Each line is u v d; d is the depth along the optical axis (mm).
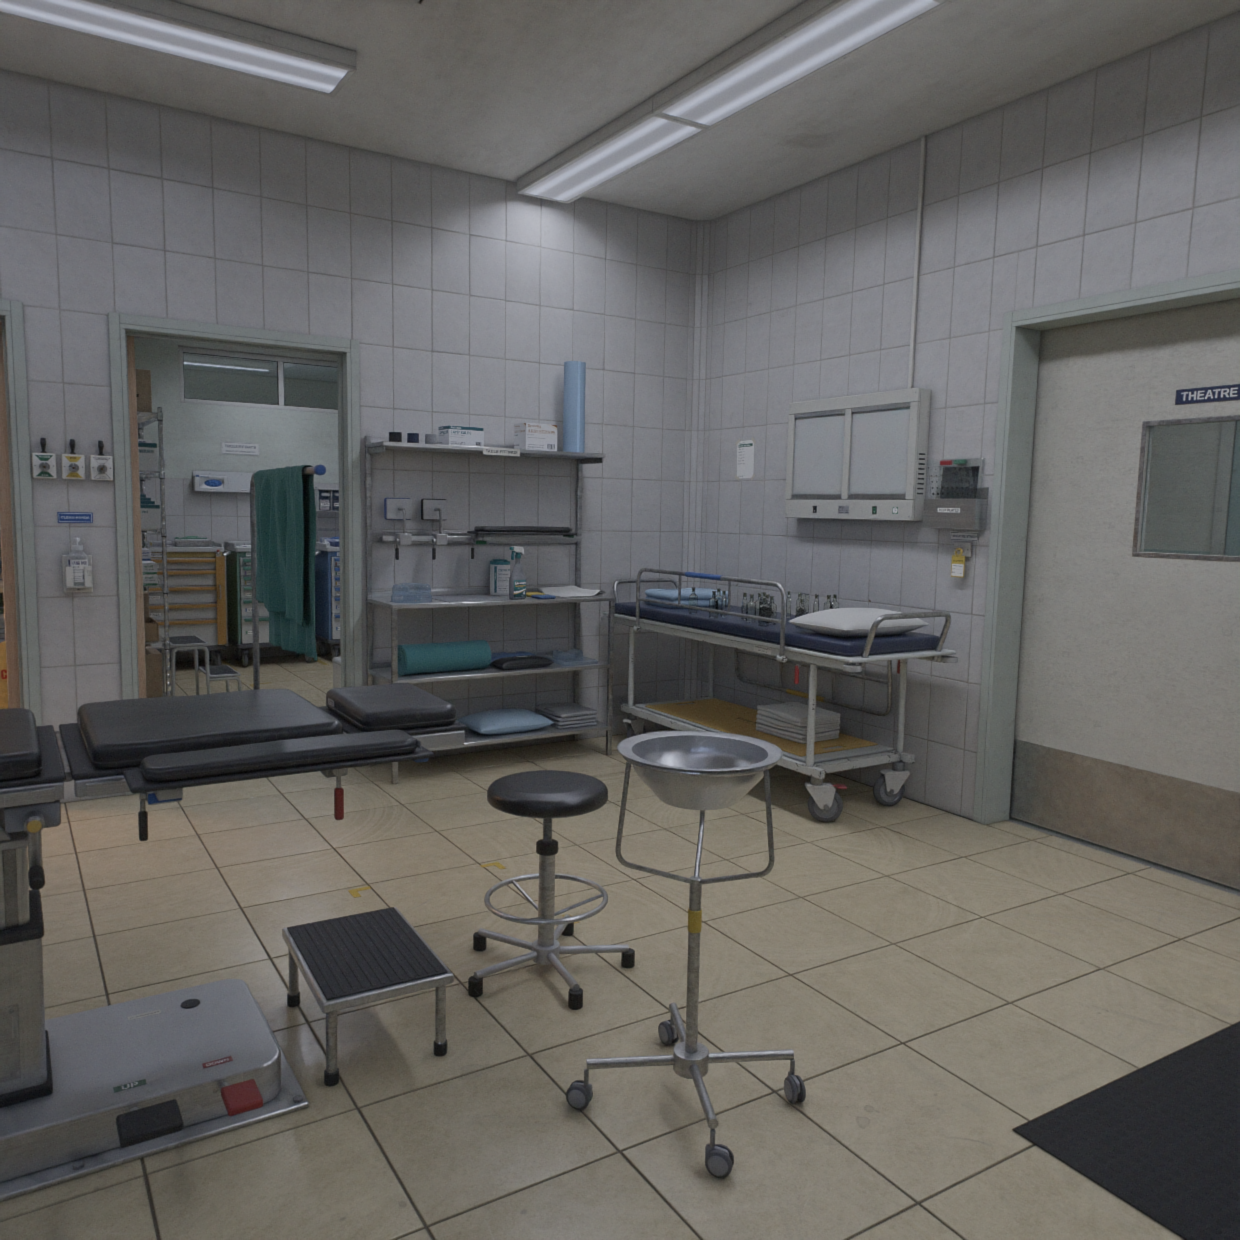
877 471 4651
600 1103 2230
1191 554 3682
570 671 5638
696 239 5787
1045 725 4219
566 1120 2166
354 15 3457
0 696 5183
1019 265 4058
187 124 4342
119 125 4209
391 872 3595
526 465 5361
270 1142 2077
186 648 6179
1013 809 4369
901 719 4524
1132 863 3861
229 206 4461
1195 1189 1993
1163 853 3813
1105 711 3988
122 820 4126
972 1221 1891
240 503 8294
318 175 4648
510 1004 2661
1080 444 4034
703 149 4641
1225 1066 2440
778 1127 2158
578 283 5417
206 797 4463
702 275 5808
